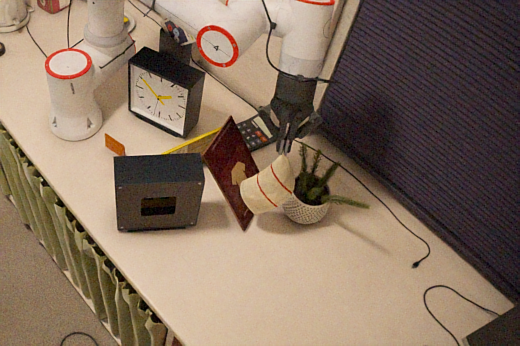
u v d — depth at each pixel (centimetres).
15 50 150.3
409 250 109.3
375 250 109.3
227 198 106.0
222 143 105.7
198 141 114.6
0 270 189.8
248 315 98.5
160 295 100.8
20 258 193.8
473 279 104.4
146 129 130.6
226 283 103.1
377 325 97.3
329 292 102.2
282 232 111.8
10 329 174.4
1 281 186.8
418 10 86.0
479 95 83.6
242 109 137.1
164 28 137.0
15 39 153.9
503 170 86.1
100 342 173.4
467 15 78.2
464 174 94.9
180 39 133.4
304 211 107.6
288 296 101.5
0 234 200.4
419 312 99.1
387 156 111.9
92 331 176.0
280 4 78.4
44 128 129.4
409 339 95.1
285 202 111.3
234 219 113.6
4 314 178.1
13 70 144.1
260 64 127.3
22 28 157.9
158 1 78.7
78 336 174.4
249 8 78.0
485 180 90.9
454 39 82.8
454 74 86.4
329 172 102.2
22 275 189.0
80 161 122.8
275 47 119.4
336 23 103.4
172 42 135.3
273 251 108.5
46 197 126.7
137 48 152.7
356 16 99.7
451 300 100.9
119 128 130.5
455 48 83.4
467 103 87.0
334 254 108.4
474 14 76.9
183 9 77.2
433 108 94.0
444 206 104.3
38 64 146.2
